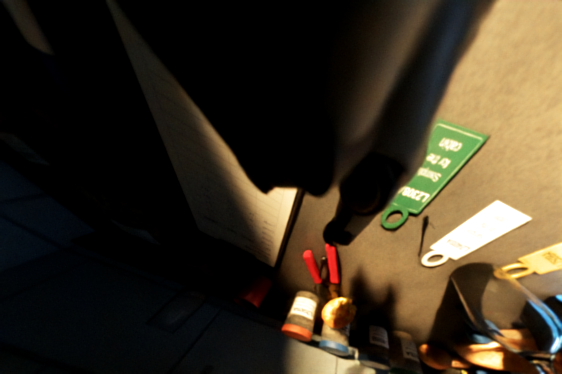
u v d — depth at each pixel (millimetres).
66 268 401
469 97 98
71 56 140
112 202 268
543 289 194
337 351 342
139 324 372
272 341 442
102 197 264
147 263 461
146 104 152
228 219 253
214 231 292
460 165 124
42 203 372
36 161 265
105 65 139
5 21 134
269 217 224
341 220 81
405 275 245
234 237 289
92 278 404
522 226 146
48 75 146
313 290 380
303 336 317
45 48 134
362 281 291
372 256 232
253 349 413
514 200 133
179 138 169
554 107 93
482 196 137
